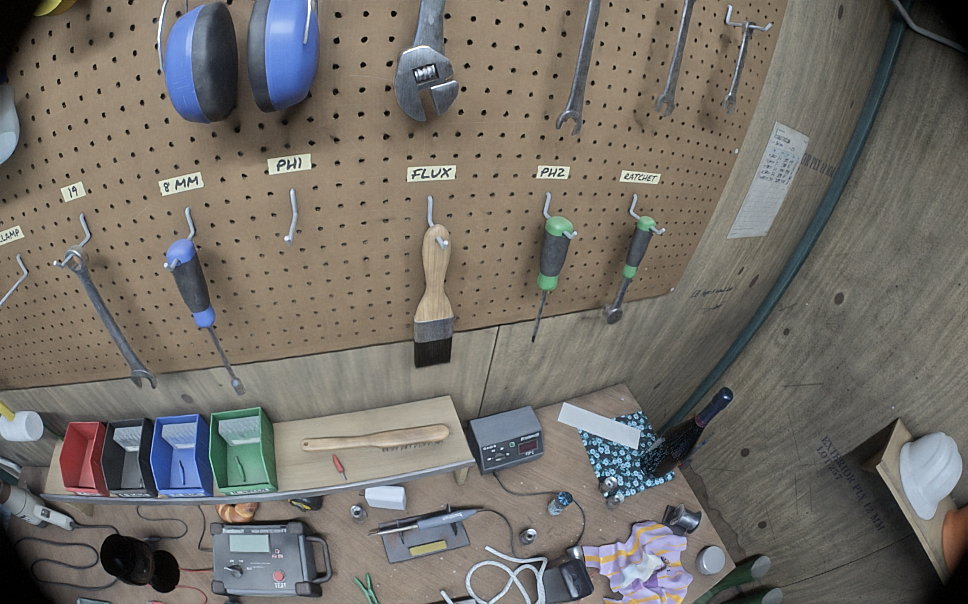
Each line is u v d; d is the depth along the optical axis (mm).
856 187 716
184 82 160
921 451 434
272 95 204
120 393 412
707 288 844
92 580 299
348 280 441
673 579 547
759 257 861
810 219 860
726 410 1351
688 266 737
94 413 406
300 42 186
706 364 1277
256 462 530
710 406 627
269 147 297
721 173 544
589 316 719
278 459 550
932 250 499
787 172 644
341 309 468
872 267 707
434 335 480
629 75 372
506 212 463
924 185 488
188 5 169
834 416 851
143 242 287
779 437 1079
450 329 484
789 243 896
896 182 577
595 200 494
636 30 330
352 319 486
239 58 226
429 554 602
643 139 446
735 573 1051
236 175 299
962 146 341
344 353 552
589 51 294
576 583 455
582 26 314
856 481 723
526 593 561
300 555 491
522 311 601
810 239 890
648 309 791
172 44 142
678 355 1069
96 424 403
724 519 1313
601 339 800
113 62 161
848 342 810
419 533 633
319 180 343
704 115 446
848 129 629
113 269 282
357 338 513
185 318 373
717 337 1124
